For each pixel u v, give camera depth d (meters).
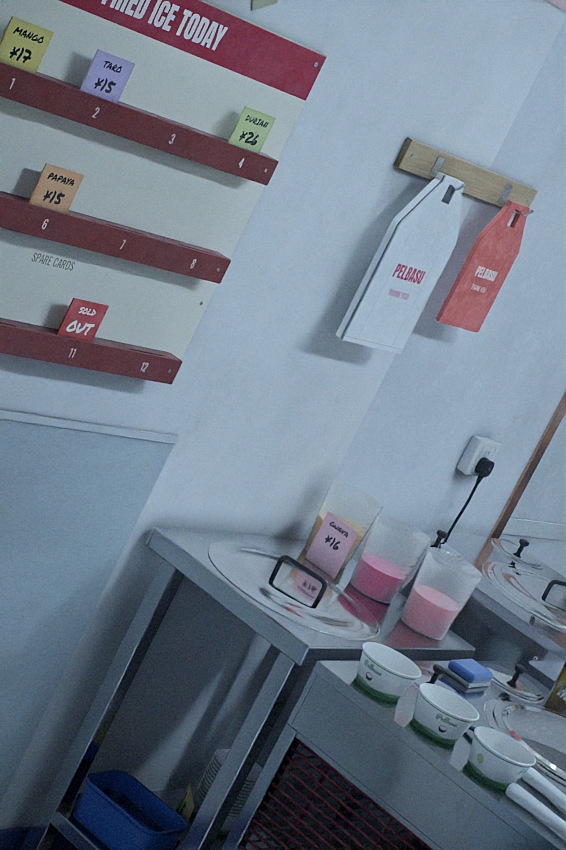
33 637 3.473
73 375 3.209
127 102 2.970
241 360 3.514
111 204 3.055
